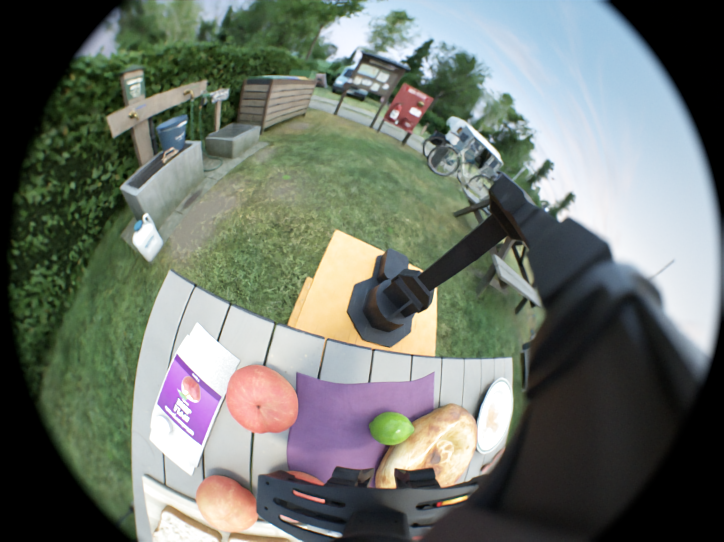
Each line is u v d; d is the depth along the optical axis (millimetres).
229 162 1183
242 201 1062
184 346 127
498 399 282
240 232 953
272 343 201
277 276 936
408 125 2946
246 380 116
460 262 278
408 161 2826
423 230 1770
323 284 475
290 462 111
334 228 1281
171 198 649
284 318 839
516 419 985
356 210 1485
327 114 2988
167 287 147
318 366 211
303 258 1065
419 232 1698
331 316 439
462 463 138
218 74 497
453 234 2034
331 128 2449
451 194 2873
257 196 1141
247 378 118
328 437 157
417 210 1939
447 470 133
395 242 1484
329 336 411
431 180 2748
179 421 60
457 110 9117
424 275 343
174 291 153
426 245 1657
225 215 949
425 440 153
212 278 743
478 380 296
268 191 1210
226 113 1133
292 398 133
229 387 106
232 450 85
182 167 626
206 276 729
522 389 1274
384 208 1665
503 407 272
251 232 980
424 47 7636
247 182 1164
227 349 166
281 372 186
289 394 133
